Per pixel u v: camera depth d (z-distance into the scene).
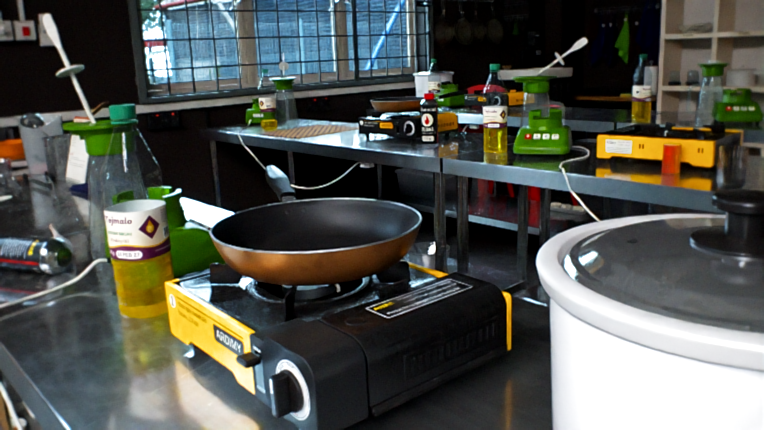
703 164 1.811
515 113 3.657
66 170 2.168
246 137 3.208
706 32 5.106
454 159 2.213
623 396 0.391
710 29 5.080
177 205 1.114
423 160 2.322
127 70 3.414
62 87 3.214
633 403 0.386
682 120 3.029
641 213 4.545
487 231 4.266
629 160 2.055
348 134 3.026
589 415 0.421
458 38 4.925
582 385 0.423
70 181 2.117
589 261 0.453
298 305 0.747
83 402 0.719
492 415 0.661
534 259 3.665
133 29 3.356
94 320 0.951
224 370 0.782
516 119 3.489
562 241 0.511
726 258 0.414
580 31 5.856
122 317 0.959
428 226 4.450
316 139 2.897
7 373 0.881
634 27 5.504
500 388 0.713
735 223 0.433
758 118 2.769
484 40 5.261
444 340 0.682
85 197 1.848
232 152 3.900
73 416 0.691
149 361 0.813
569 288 0.412
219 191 3.639
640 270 0.414
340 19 4.385
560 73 5.310
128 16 3.375
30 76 3.110
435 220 2.371
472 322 0.707
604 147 2.006
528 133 2.216
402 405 0.688
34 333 0.913
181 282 0.839
